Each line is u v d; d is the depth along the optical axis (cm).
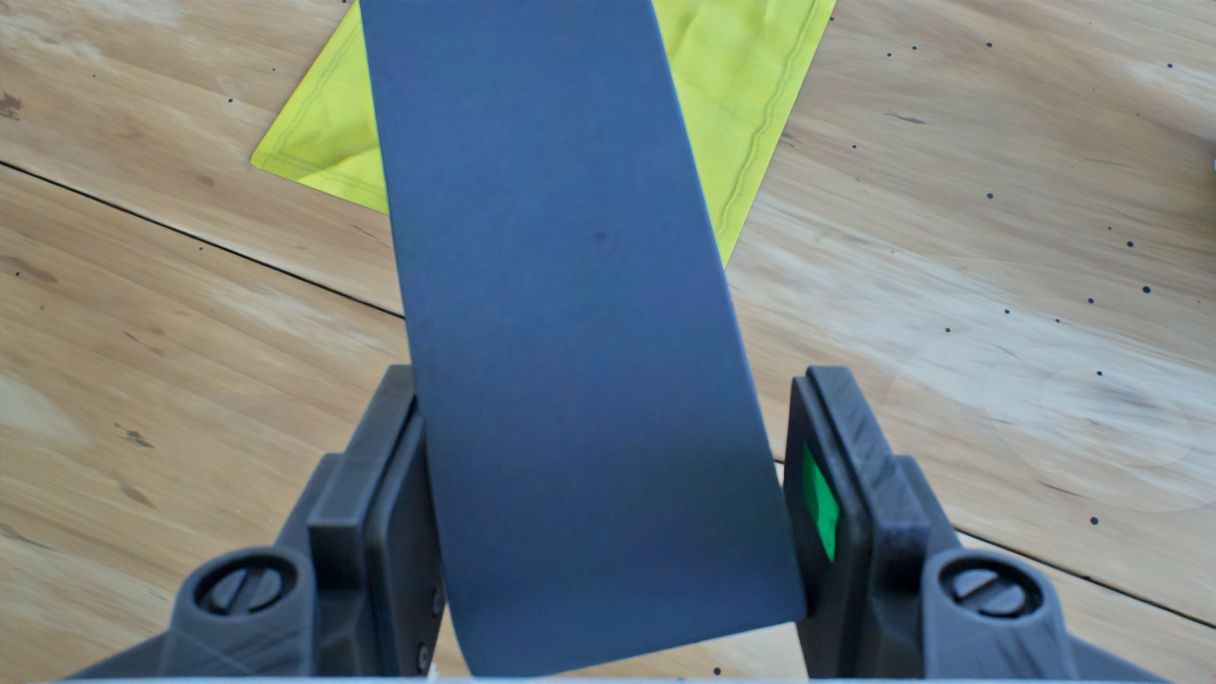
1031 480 30.4
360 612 9.2
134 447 31.9
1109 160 35.0
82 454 31.8
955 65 37.0
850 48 37.4
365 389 32.4
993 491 30.3
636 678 28.5
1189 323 32.4
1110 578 29.1
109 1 39.7
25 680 28.9
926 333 32.5
